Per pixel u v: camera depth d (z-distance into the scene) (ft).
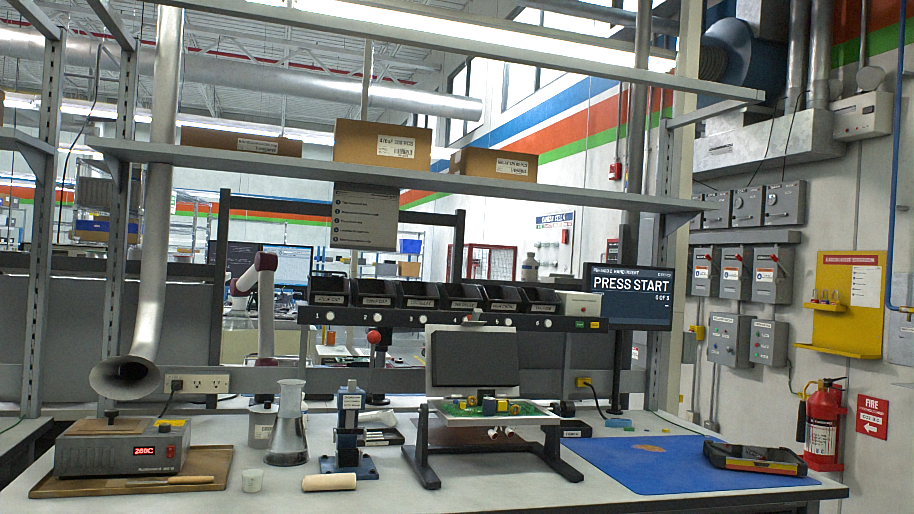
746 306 11.859
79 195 14.469
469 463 4.810
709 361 12.762
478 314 5.271
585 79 18.853
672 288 6.844
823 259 10.226
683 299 7.361
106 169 16.038
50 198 5.272
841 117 9.670
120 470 4.025
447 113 28.265
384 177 5.408
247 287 7.037
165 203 5.332
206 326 5.958
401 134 5.360
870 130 9.175
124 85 5.429
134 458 4.049
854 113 9.452
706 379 12.815
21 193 56.074
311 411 6.232
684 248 7.357
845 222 9.894
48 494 3.663
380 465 4.634
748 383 11.684
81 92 56.131
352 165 5.175
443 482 4.358
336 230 5.952
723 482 4.707
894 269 9.057
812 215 10.517
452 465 4.737
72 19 31.174
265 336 6.302
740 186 12.214
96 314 5.679
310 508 3.768
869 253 9.436
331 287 5.938
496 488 4.305
